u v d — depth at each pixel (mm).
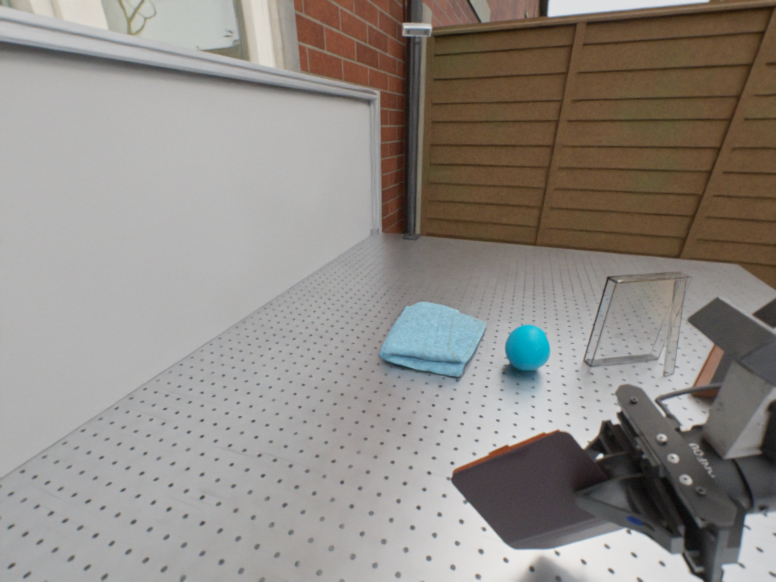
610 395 606
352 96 1167
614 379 644
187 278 690
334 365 686
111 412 576
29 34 406
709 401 592
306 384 636
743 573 364
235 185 768
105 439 527
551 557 379
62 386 518
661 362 690
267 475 470
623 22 1493
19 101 429
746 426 224
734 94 1465
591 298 947
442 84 1819
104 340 563
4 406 459
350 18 1263
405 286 1025
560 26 1567
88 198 512
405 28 1143
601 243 1870
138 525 412
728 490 239
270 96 827
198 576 364
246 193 802
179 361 701
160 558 380
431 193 2067
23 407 478
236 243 797
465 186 1990
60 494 447
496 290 997
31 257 462
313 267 1120
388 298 954
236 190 773
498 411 573
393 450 505
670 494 259
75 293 515
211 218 722
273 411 576
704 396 603
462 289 1004
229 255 783
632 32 1493
